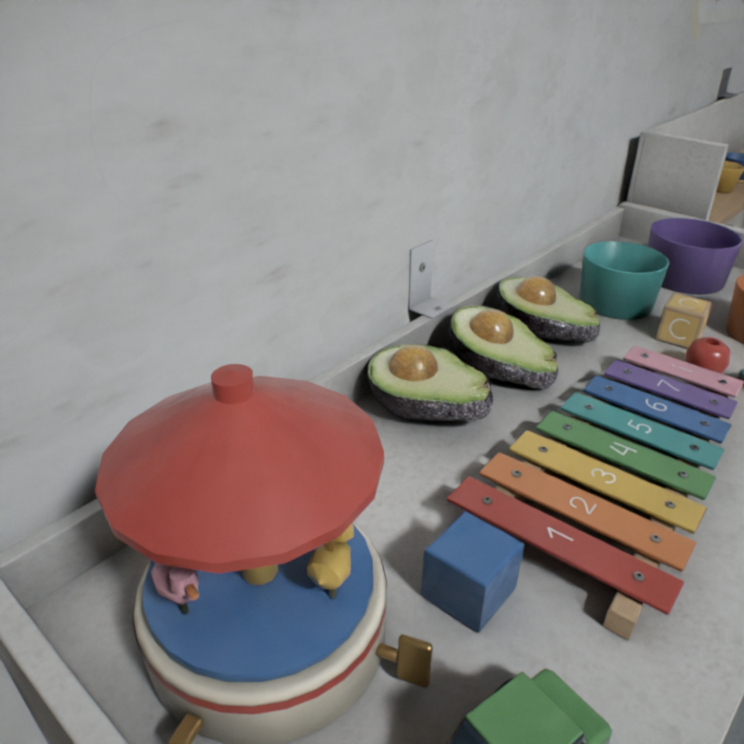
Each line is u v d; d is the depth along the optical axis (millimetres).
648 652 320
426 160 503
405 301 552
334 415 268
